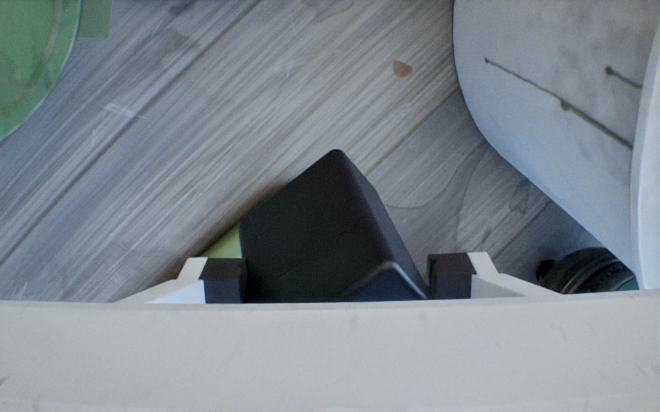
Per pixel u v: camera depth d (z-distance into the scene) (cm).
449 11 38.8
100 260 37.3
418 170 42.4
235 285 16.3
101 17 25.3
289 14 35.7
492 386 9.9
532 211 47.2
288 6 35.5
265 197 39.4
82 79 33.1
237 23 34.9
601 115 27.4
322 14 36.3
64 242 36.1
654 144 23.6
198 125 36.3
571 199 33.5
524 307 12.2
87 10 25.0
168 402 9.7
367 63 38.4
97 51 32.8
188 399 9.8
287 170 39.3
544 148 33.3
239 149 37.7
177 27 33.8
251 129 37.5
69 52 25.2
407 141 41.3
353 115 39.4
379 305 12.7
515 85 33.8
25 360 10.7
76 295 37.6
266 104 37.2
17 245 35.2
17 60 24.7
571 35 28.7
